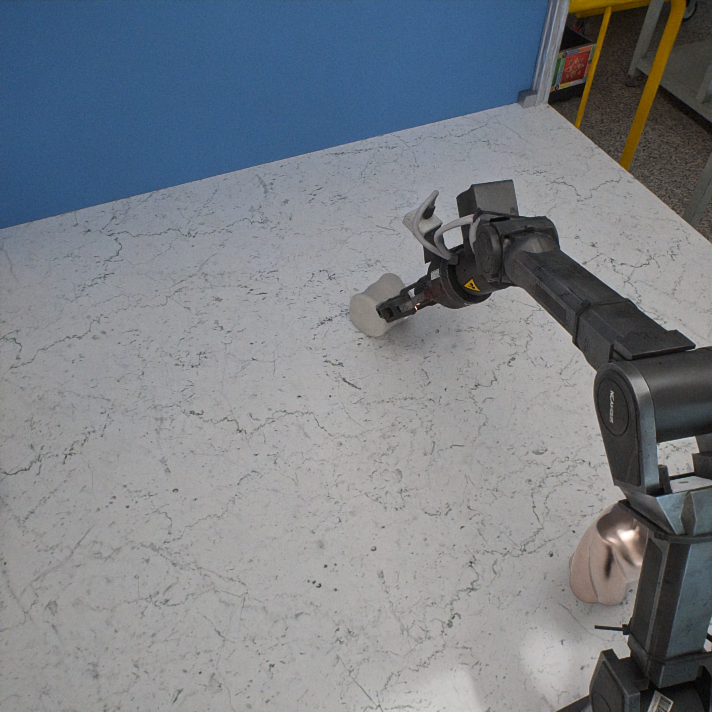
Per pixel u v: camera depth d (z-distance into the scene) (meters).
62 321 1.009
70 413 0.899
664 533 0.431
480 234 0.684
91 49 1.002
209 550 0.771
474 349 0.963
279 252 1.105
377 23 1.153
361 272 1.071
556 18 1.254
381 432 0.873
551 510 0.798
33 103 1.025
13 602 0.734
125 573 0.754
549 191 1.204
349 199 1.195
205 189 1.220
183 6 1.009
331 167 1.259
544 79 1.350
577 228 1.136
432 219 0.816
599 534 0.644
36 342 0.982
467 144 1.304
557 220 1.150
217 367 0.947
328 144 1.295
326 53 1.156
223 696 0.670
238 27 1.064
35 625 0.717
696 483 0.444
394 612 0.723
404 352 0.961
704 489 0.421
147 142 1.145
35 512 0.804
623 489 0.462
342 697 0.668
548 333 0.982
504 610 0.722
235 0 1.032
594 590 0.700
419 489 0.819
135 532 0.786
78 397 0.916
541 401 0.902
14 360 0.960
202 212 1.176
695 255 1.088
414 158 1.275
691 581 0.447
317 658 0.693
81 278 1.070
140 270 1.081
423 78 1.271
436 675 0.681
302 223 1.153
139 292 1.048
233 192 1.213
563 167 1.251
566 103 3.042
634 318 0.492
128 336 0.988
